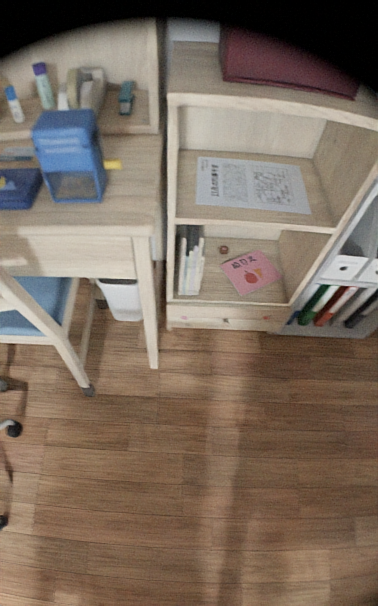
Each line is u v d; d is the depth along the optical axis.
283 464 1.048
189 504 1.001
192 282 0.992
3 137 0.638
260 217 0.726
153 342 0.970
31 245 0.582
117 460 1.062
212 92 0.448
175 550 0.943
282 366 1.200
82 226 0.517
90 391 1.108
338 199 0.696
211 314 1.098
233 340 1.249
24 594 0.881
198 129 0.790
